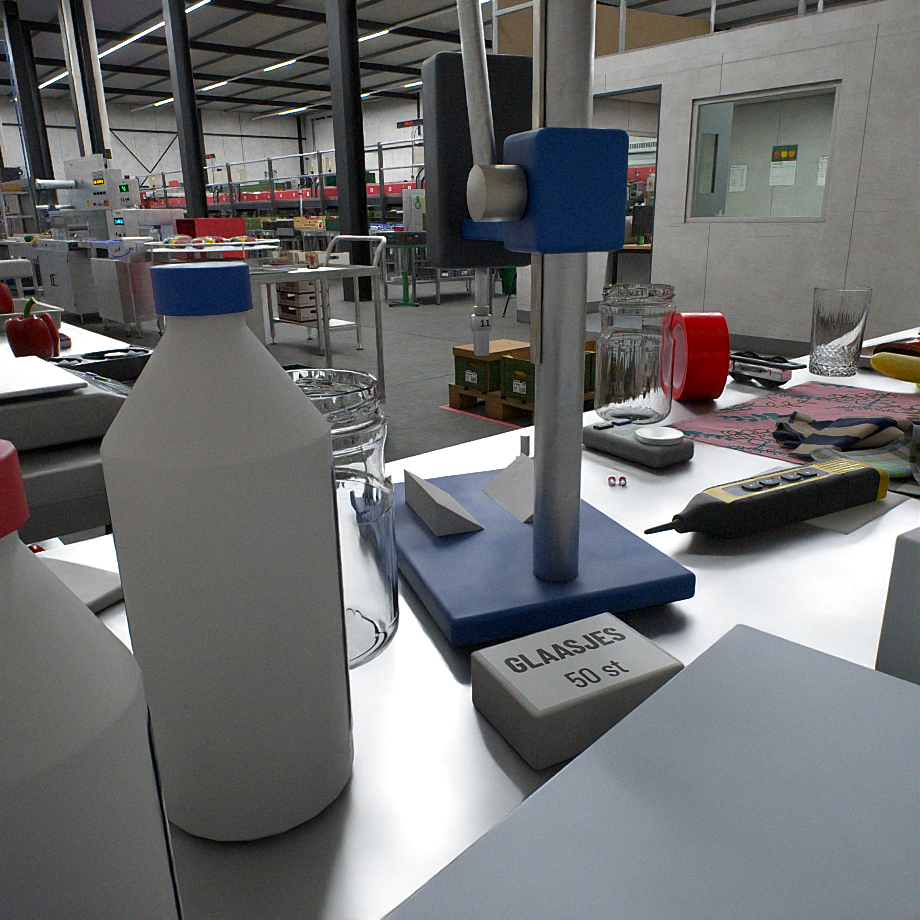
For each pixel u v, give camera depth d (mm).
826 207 5656
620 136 390
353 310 9590
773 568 535
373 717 385
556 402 435
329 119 38304
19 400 815
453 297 10851
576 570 474
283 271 3680
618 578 472
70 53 15736
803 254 5836
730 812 225
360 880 291
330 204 16686
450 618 431
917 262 5261
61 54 24104
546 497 454
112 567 556
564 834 218
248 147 38538
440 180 494
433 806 326
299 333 7796
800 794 231
